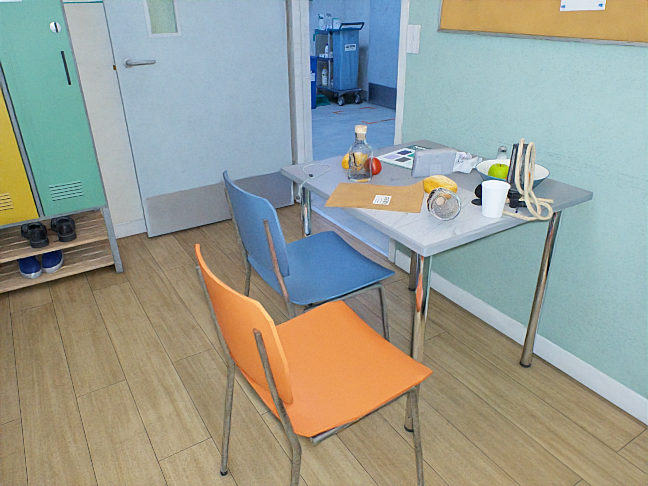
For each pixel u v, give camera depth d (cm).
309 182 175.3
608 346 176.6
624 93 150.9
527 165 142.4
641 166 152.0
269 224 142.0
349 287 164.6
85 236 259.6
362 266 178.1
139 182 289.0
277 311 233.9
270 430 170.1
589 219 170.8
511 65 181.7
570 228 177.8
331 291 163.7
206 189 312.2
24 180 225.7
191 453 161.9
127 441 166.5
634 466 155.6
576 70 161.7
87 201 243.7
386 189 166.8
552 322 194.7
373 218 146.6
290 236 306.2
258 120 312.8
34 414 177.8
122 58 260.0
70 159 232.6
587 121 162.8
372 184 171.3
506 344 210.1
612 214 163.4
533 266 195.7
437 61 211.7
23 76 210.9
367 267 177.1
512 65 181.3
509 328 213.1
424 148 209.8
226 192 164.6
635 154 152.6
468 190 166.5
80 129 230.1
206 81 287.0
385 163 193.9
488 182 147.6
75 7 251.5
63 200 237.7
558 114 170.8
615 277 168.0
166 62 271.9
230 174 316.9
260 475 154.2
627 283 165.0
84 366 200.6
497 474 153.6
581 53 159.0
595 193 166.6
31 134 220.4
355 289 164.0
